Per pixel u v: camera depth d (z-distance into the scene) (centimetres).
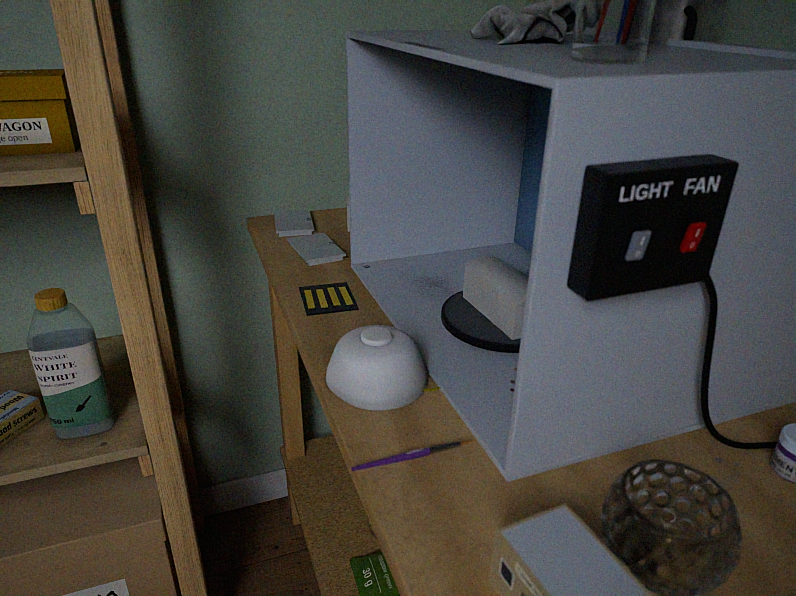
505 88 94.8
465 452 60.1
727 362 60.5
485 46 62.8
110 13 96.9
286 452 141.1
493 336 76.1
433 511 53.3
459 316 80.6
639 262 46.0
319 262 100.6
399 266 98.4
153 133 111.7
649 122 44.3
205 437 144.5
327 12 113.2
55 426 94.3
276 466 155.9
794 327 61.9
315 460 142.0
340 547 120.0
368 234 97.5
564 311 49.6
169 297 126.3
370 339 67.1
